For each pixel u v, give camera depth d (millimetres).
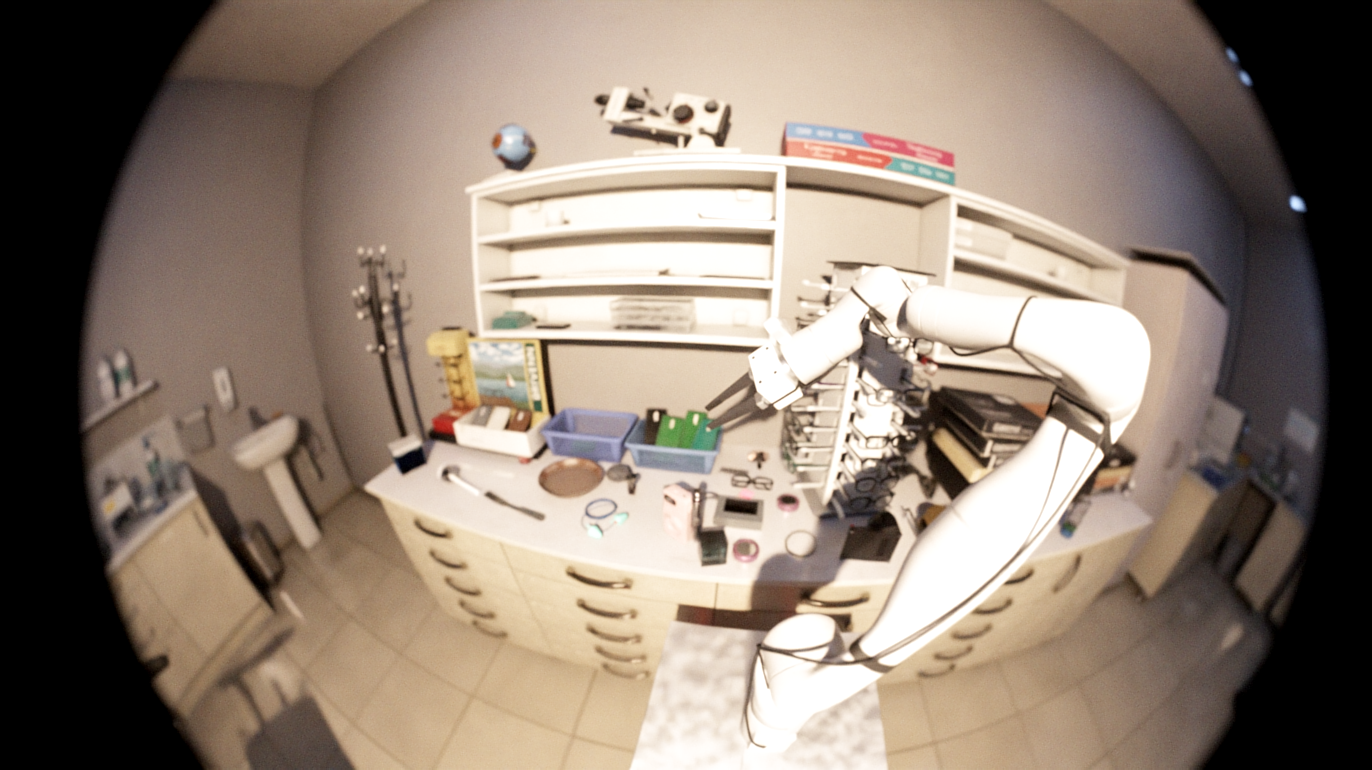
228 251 610
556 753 728
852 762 318
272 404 1119
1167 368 558
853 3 658
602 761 734
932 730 740
